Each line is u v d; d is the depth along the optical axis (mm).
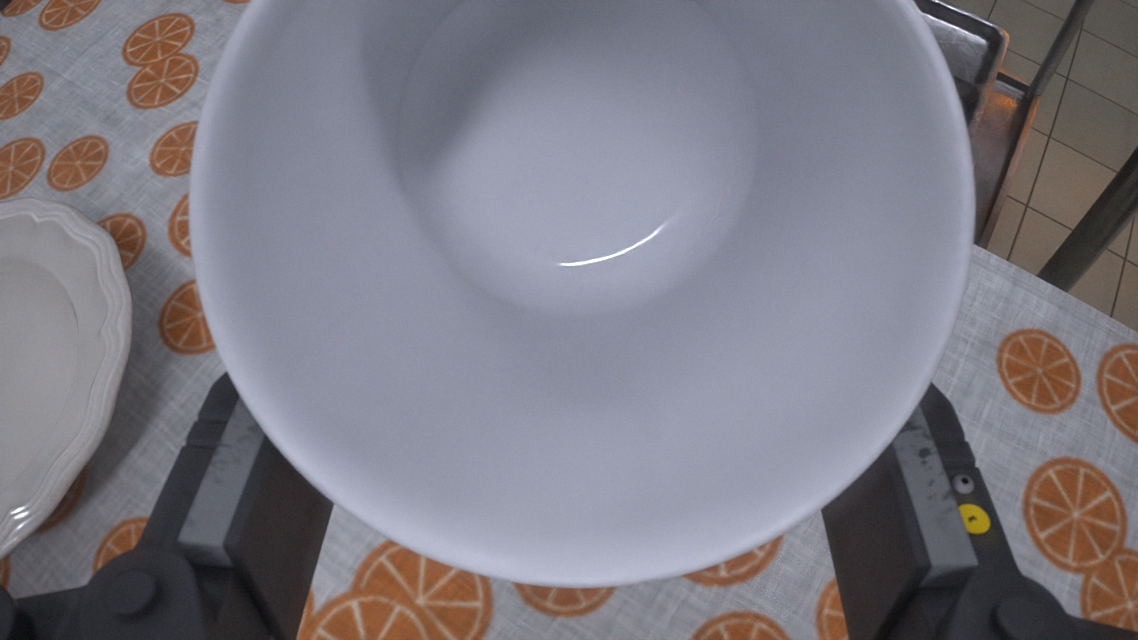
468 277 150
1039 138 1330
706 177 150
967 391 294
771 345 106
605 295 155
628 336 139
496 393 116
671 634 256
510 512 91
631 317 146
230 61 64
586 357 134
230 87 66
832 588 261
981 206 1049
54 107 396
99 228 306
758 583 263
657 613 260
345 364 94
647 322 142
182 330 321
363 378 96
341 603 265
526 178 152
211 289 72
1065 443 281
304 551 91
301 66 78
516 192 153
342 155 107
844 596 90
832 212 101
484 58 144
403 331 114
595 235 156
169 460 292
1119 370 294
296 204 91
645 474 98
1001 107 1143
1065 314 308
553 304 154
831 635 253
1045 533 264
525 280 156
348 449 84
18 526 243
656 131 148
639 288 154
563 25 141
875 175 85
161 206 355
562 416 114
